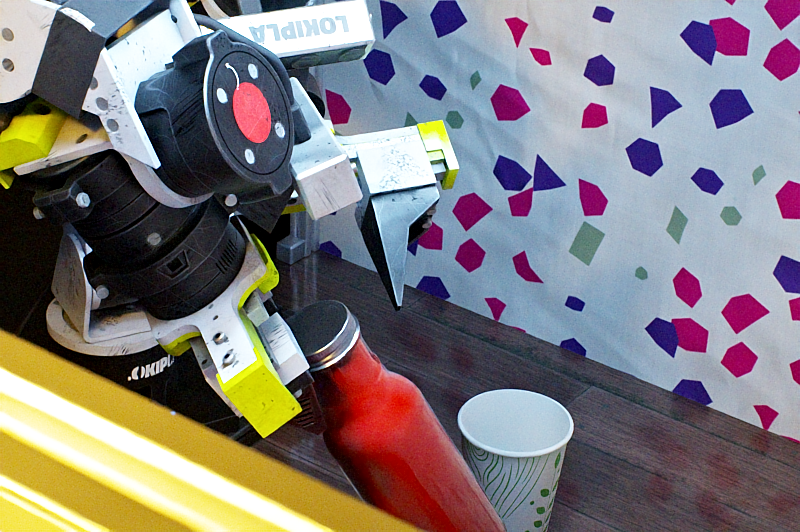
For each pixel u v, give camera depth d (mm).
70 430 192
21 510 177
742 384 1576
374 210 1062
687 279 1569
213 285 911
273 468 184
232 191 851
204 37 840
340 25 1030
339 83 1709
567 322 1660
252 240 947
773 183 1487
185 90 831
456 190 1676
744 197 1507
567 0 1534
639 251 1586
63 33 825
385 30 1655
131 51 852
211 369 902
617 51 1525
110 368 1434
